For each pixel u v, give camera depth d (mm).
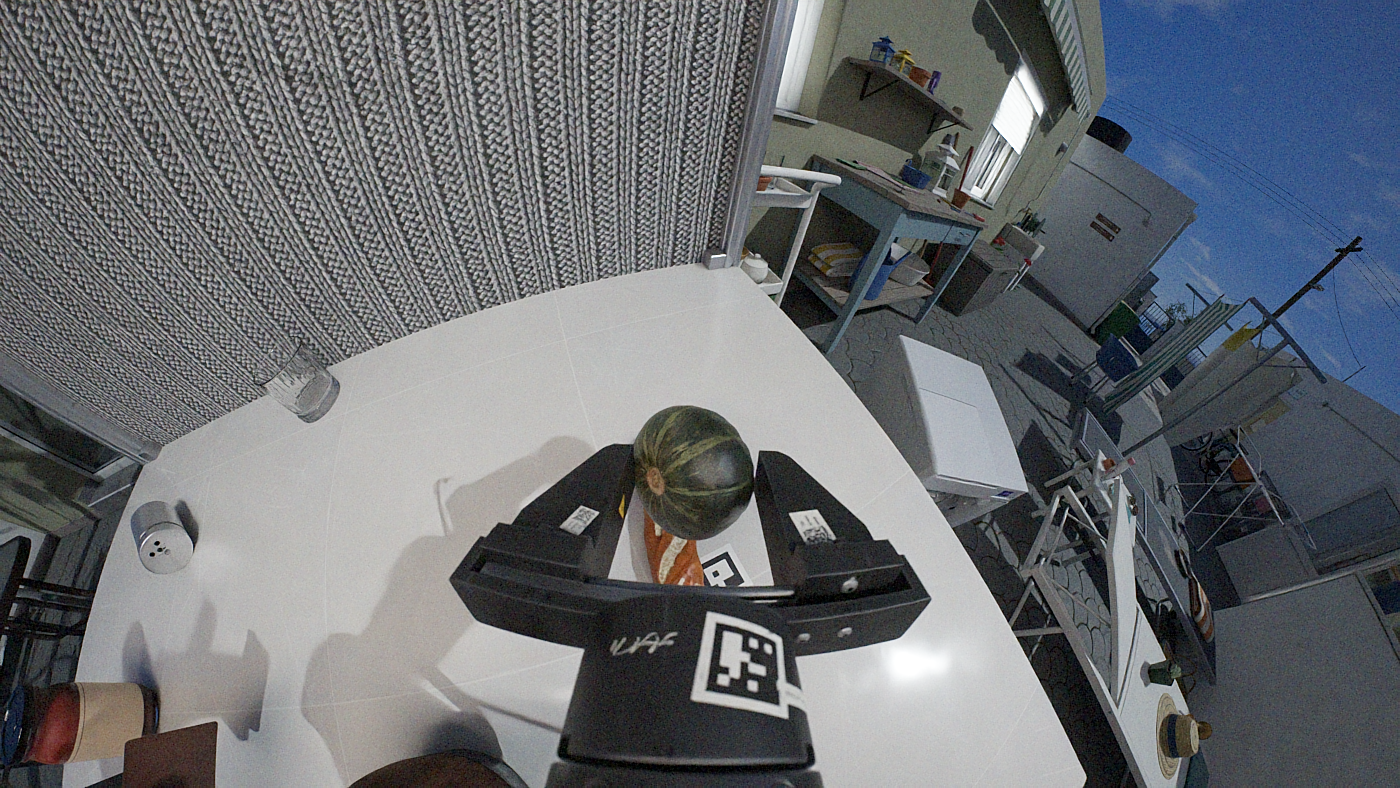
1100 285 2825
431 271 307
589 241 399
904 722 151
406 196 226
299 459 205
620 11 181
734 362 382
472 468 256
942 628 204
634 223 409
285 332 216
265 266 156
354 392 276
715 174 396
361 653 127
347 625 135
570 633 72
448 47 141
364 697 106
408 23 105
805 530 102
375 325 304
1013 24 626
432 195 244
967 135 1290
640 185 366
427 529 211
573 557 78
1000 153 1764
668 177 373
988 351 1925
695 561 218
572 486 120
